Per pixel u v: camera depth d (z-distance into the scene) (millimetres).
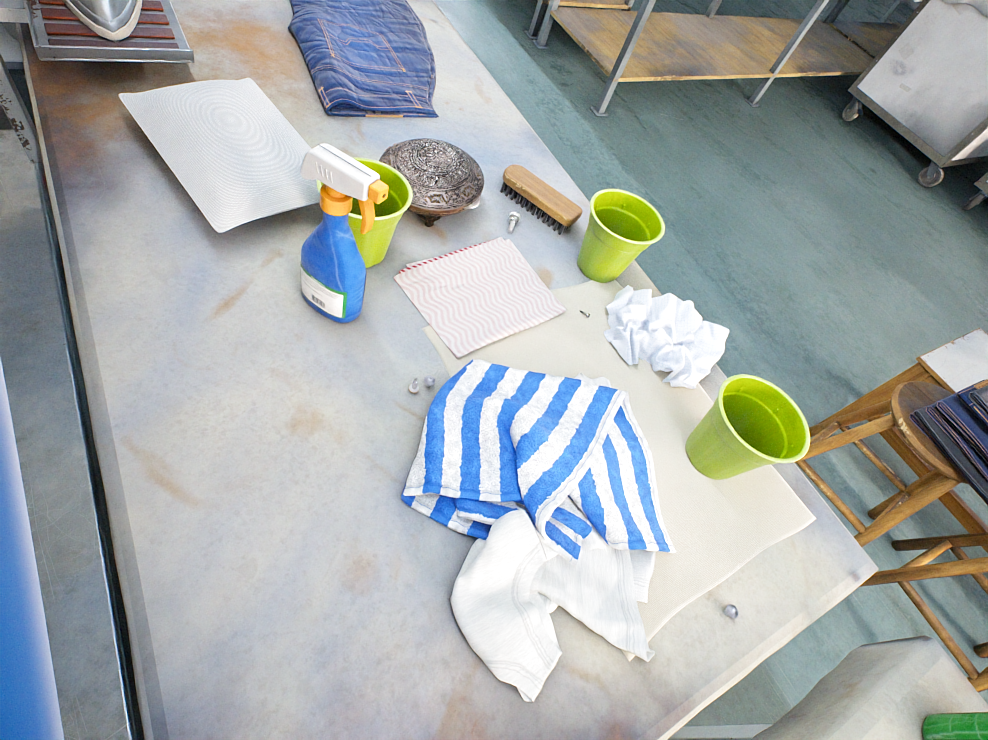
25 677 254
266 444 580
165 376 594
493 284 797
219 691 455
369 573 535
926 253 2993
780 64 3311
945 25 3170
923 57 3284
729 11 4425
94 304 620
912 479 1999
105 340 599
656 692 543
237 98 768
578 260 872
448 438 608
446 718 485
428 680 497
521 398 682
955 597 1753
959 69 3157
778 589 643
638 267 920
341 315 676
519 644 516
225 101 753
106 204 702
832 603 658
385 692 484
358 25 1096
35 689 255
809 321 2378
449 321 735
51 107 771
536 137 1061
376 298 731
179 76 881
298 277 717
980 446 1265
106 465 533
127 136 778
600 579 587
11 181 1033
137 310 630
